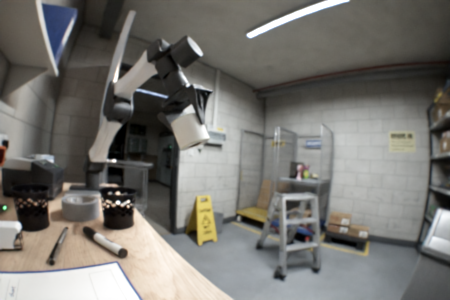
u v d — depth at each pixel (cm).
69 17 45.0
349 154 216.6
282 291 110.3
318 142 253.4
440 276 25.5
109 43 152.2
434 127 104.0
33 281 10.3
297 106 289.7
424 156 126.2
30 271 11.6
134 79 46.0
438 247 34.4
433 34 59.8
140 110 578.4
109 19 118.8
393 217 153.0
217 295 18.5
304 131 278.0
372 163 188.0
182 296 17.7
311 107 268.7
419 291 33.9
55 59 46.1
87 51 137.3
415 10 53.5
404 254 113.2
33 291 9.0
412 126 141.1
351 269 122.1
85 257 20.7
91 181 58.6
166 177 563.8
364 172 196.5
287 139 303.0
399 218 145.6
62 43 47.6
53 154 124.0
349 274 115.1
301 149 280.7
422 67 112.0
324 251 170.3
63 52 101.7
